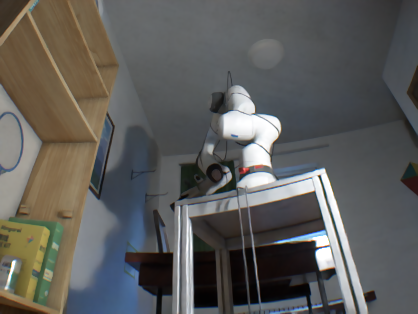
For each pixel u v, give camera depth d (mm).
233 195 748
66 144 1301
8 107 1131
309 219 880
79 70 1441
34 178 1149
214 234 869
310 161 3365
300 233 863
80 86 1499
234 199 739
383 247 2322
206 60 2887
